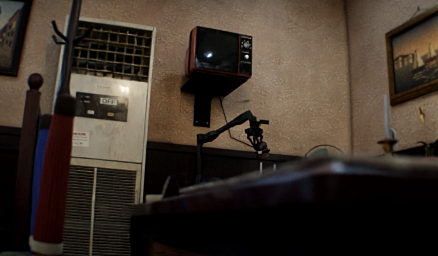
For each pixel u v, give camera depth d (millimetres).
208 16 3303
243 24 3389
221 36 2817
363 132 3391
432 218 362
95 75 2667
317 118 3462
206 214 568
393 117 3057
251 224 494
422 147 2484
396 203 300
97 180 2519
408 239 349
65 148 977
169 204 698
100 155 2546
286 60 3460
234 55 2824
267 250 448
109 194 2536
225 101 3227
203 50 2758
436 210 337
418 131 2793
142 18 3127
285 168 384
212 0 3338
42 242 944
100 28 2757
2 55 2742
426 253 354
